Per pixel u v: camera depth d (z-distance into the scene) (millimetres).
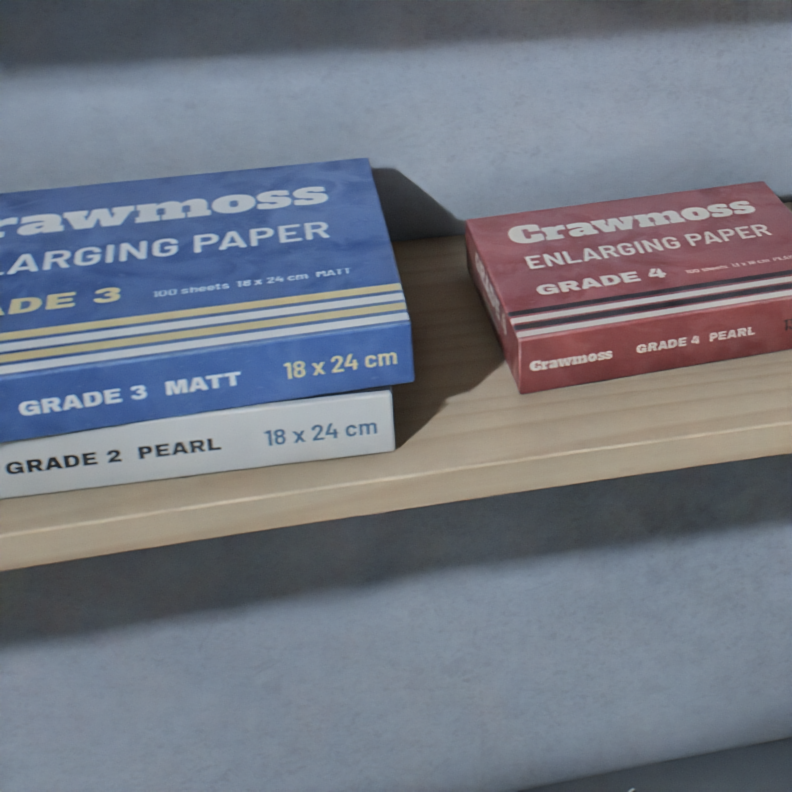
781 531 1105
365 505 710
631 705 1141
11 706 995
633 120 927
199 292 725
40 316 702
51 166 846
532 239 852
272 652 1032
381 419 715
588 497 1045
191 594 994
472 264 866
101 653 996
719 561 1102
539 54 892
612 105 919
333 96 870
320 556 1008
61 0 808
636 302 791
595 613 1093
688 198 904
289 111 867
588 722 1137
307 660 1043
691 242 854
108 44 825
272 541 993
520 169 921
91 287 727
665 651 1126
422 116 890
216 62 844
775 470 1079
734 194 911
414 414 753
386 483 708
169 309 710
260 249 765
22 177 845
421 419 750
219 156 868
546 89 903
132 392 678
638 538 1073
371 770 1101
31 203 805
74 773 1032
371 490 707
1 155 836
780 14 921
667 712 1154
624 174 942
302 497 699
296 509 701
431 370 790
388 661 1062
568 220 875
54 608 972
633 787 1147
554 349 765
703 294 801
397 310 713
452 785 1128
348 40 858
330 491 701
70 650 989
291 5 841
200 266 748
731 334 798
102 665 1000
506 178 922
